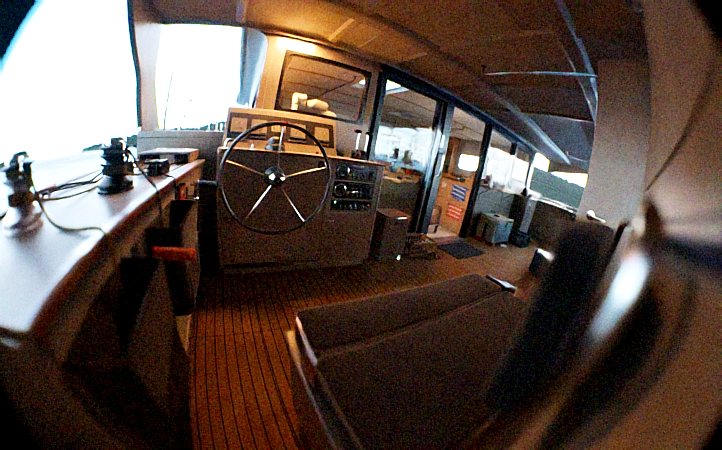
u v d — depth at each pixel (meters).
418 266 2.417
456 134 5.503
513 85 1.708
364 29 1.410
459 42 1.315
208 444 0.510
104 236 0.253
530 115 2.370
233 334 1.107
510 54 1.227
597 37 0.553
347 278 1.952
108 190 0.437
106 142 0.399
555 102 1.679
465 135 5.284
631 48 0.442
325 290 1.724
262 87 1.621
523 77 1.497
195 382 0.746
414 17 1.132
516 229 4.243
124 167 0.490
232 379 0.841
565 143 2.862
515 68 1.404
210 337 1.026
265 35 1.429
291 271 1.882
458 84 2.209
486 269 2.628
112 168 0.442
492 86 1.911
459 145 6.195
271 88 1.662
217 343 1.007
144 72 0.969
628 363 0.101
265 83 1.618
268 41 1.467
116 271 0.283
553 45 0.878
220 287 1.453
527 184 4.526
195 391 0.704
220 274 1.596
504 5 0.736
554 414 0.229
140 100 1.064
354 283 1.896
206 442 0.514
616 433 0.050
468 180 3.680
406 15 1.125
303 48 1.633
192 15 0.967
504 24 0.908
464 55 1.502
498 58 1.357
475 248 3.321
